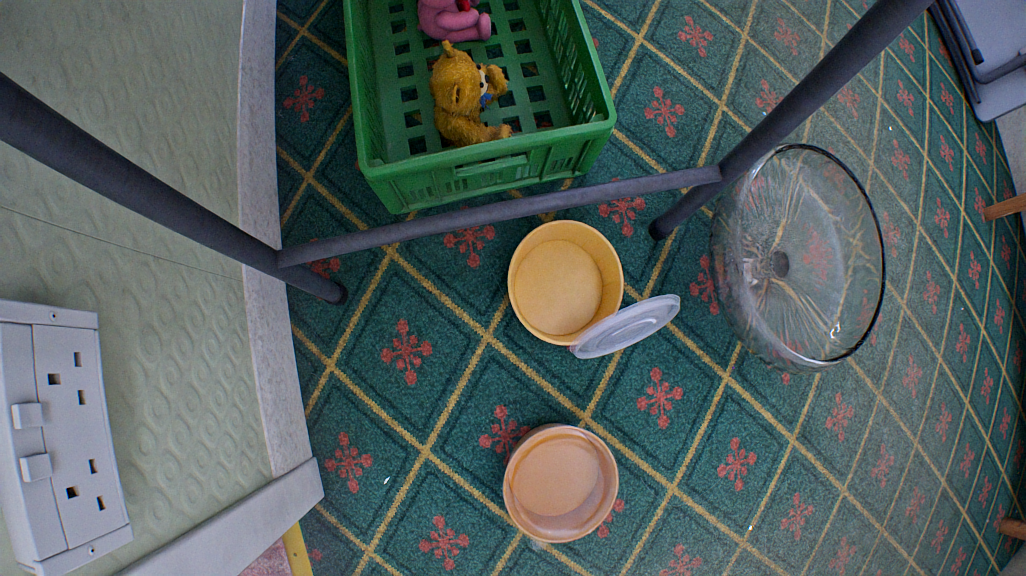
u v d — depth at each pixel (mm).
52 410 171
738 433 608
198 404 375
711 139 674
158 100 366
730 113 681
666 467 602
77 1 233
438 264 645
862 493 584
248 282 528
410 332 632
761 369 621
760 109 684
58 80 223
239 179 541
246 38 585
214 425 393
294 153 670
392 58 680
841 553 568
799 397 614
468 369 624
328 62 693
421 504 596
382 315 635
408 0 697
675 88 687
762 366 622
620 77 688
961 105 705
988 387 602
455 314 635
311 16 708
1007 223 660
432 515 594
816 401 612
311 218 655
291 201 659
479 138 608
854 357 621
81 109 252
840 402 611
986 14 567
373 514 594
